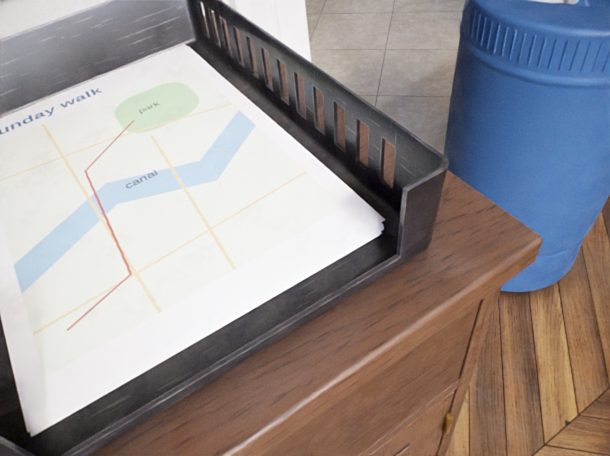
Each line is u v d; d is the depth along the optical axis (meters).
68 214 0.322
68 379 0.240
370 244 0.285
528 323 1.109
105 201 0.326
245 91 0.411
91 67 0.447
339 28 2.162
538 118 0.801
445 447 0.552
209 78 0.417
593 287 1.149
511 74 0.778
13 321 0.268
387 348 0.246
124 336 0.253
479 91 0.854
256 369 0.245
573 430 0.945
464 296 0.261
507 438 0.951
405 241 0.257
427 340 0.305
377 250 0.281
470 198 0.305
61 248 0.302
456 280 0.266
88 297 0.273
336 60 1.981
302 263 0.271
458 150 0.984
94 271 0.286
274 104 0.388
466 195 0.307
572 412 0.967
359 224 0.285
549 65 0.733
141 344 0.249
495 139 0.877
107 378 0.238
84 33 0.428
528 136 0.832
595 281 1.159
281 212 0.299
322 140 0.342
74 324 0.262
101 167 0.352
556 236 0.994
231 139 0.355
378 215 0.288
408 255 0.270
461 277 0.267
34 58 0.418
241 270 0.273
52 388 0.237
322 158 0.341
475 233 0.286
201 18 0.450
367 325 0.254
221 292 0.265
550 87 0.757
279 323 0.256
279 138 0.348
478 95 0.860
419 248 0.272
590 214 0.973
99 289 0.276
